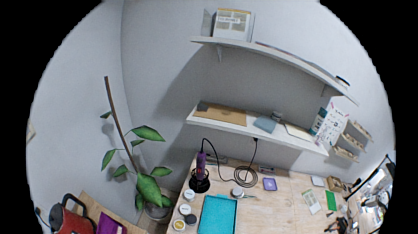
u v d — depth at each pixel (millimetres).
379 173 470
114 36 349
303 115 566
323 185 762
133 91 665
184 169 1109
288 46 354
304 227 531
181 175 1187
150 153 1060
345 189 739
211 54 473
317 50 303
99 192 591
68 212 207
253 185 736
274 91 532
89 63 304
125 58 502
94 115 478
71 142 352
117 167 776
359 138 482
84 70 296
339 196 676
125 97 697
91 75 355
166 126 821
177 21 358
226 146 840
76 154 395
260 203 656
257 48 269
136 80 609
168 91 644
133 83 625
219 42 280
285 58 265
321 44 269
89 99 407
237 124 508
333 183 735
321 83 409
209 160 845
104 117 507
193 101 666
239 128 491
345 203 625
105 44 329
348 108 412
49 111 178
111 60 438
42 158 171
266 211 620
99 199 587
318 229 504
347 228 442
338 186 708
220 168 815
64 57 140
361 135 459
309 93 473
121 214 837
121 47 445
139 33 394
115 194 766
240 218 588
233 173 796
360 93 304
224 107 609
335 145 608
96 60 337
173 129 828
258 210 625
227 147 844
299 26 256
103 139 595
